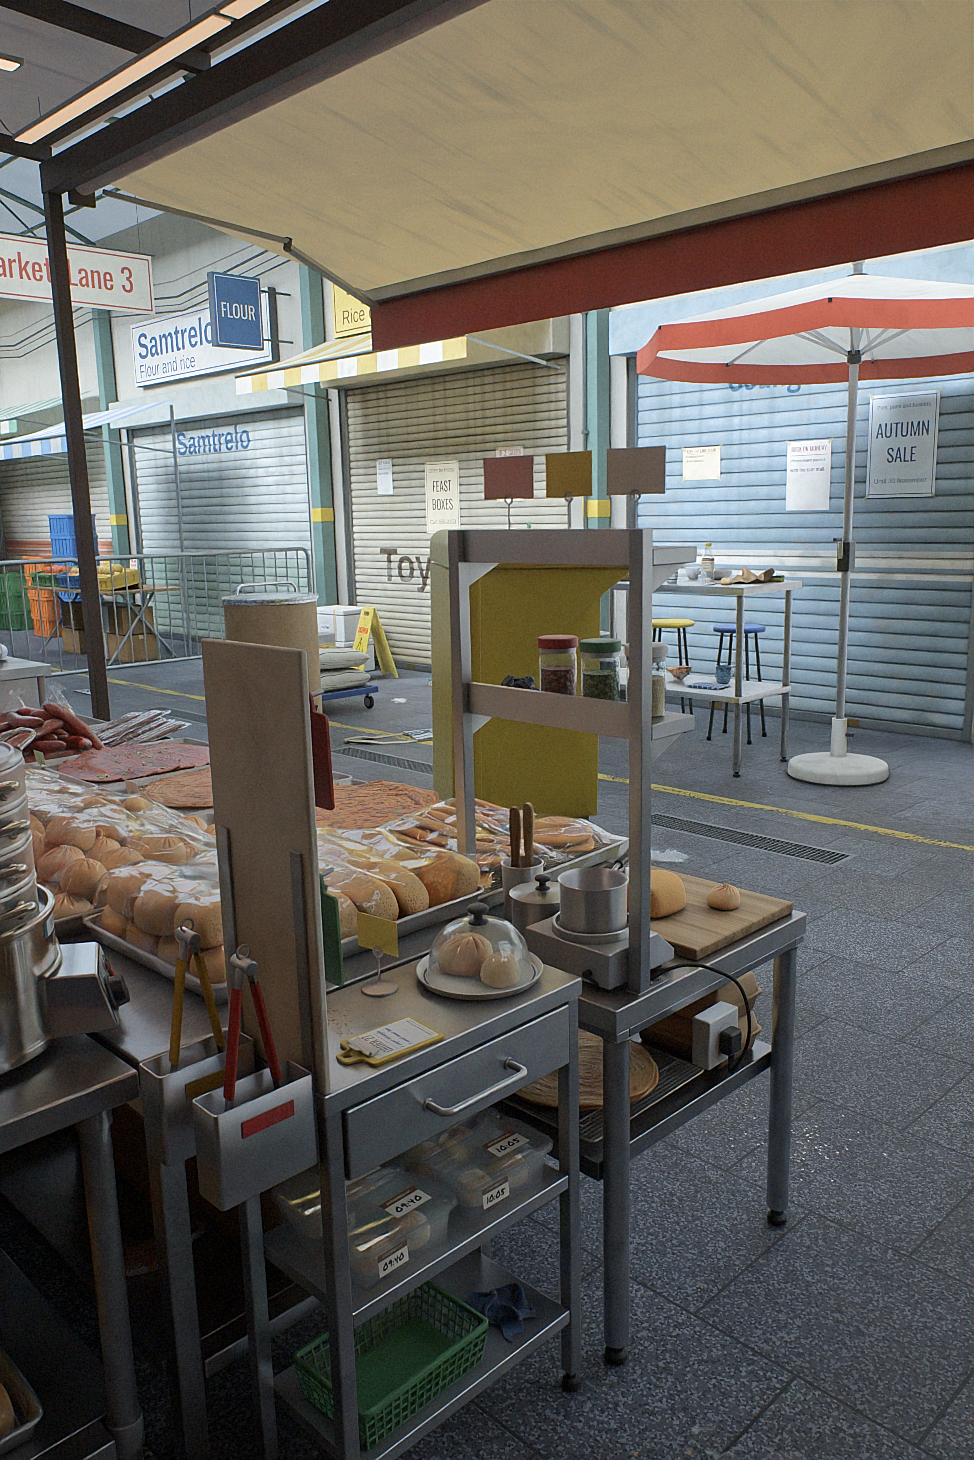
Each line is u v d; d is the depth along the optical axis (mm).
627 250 3862
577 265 4026
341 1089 1338
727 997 2037
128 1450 1483
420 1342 1670
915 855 4405
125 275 9850
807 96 2863
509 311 4292
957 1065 2761
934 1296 1961
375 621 9359
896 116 2909
